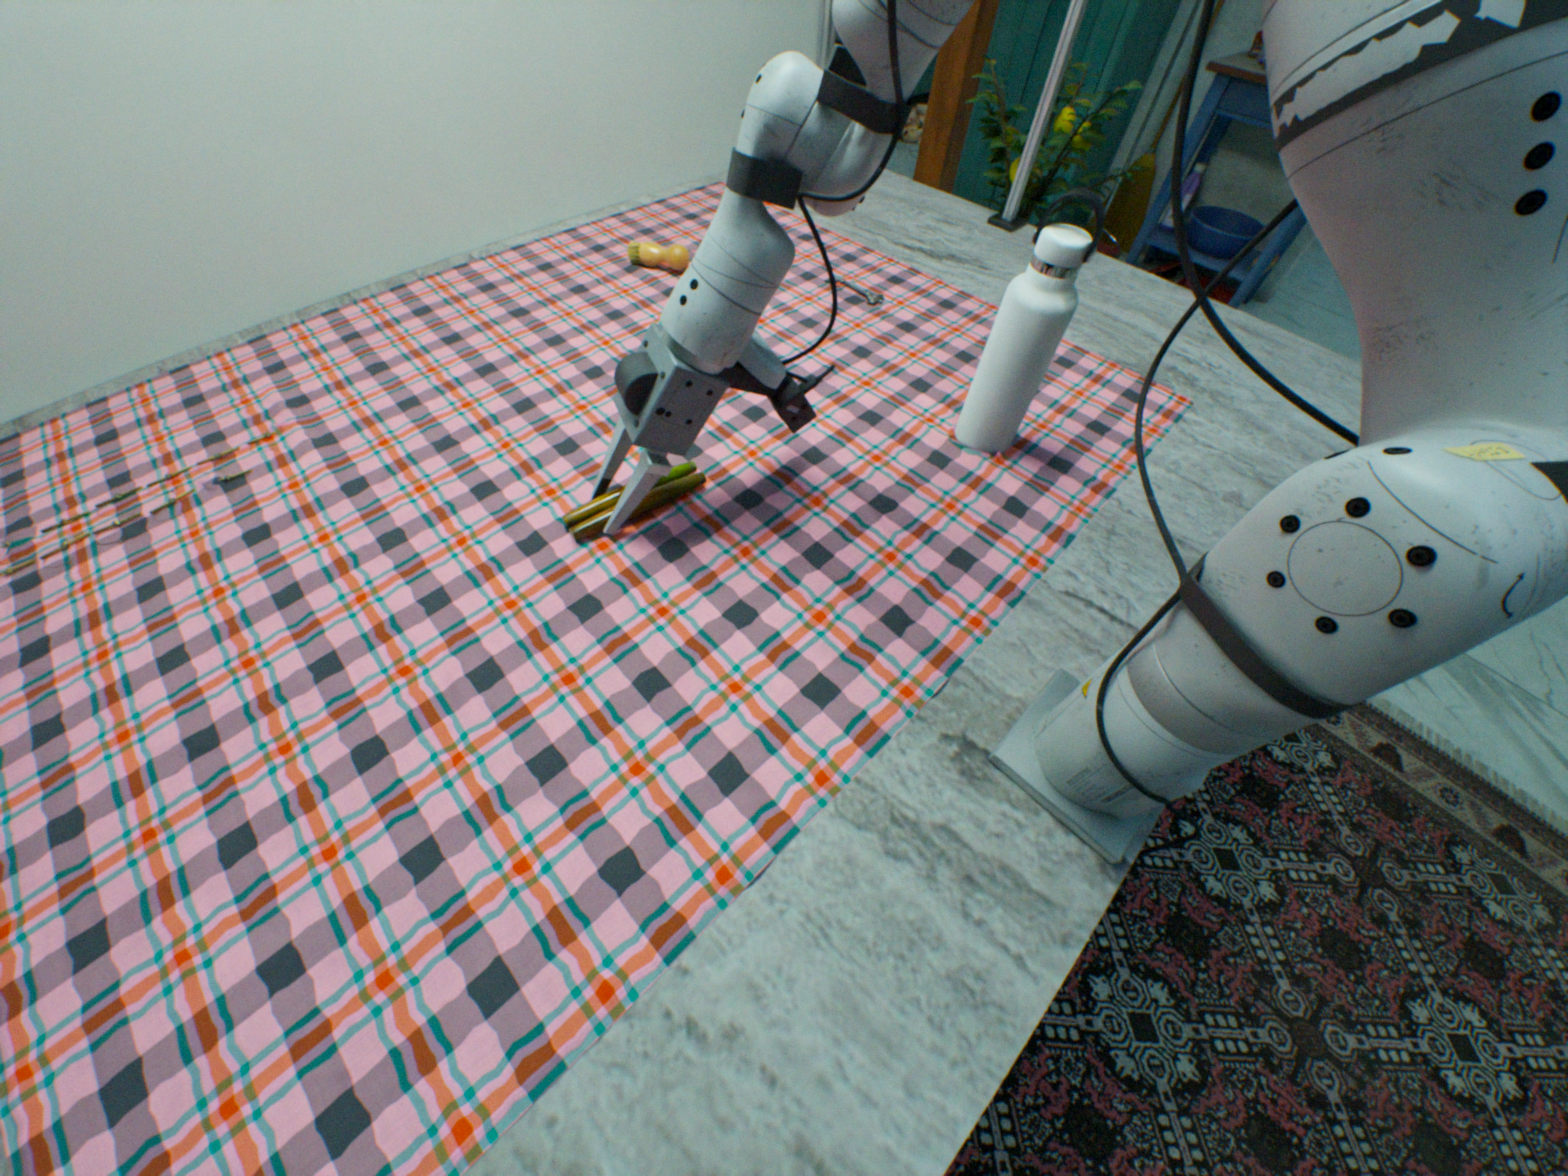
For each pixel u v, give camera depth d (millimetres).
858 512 621
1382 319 227
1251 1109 830
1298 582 230
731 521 610
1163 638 314
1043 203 1321
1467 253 191
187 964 353
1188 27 1924
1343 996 922
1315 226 228
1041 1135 812
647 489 543
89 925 360
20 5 495
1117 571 590
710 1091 333
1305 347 886
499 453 661
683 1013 356
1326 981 935
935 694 499
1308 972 944
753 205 389
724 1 1003
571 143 978
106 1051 320
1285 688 248
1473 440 199
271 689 474
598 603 541
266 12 630
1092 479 672
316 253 817
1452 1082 844
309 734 453
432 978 359
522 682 489
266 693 472
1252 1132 812
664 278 925
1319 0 182
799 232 1050
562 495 624
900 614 547
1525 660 1359
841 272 960
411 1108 319
